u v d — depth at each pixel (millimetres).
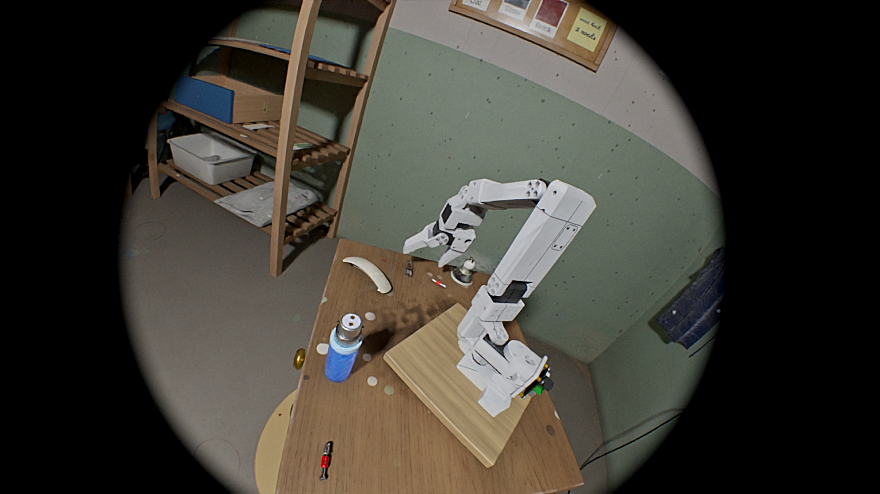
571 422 1112
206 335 862
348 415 270
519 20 872
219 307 968
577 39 842
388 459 248
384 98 1166
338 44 1106
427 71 1063
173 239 1124
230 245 1241
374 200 1421
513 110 1038
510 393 318
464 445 285
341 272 442
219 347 850
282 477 203
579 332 1405
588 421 1144
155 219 1166
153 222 1146
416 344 360
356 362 324
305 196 1382
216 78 1209
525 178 1145
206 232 1244
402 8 969
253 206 1165
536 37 878
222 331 899
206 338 854
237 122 1057
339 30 1075
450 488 243
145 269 940
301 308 1116
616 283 1222
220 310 960
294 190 1404
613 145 977
